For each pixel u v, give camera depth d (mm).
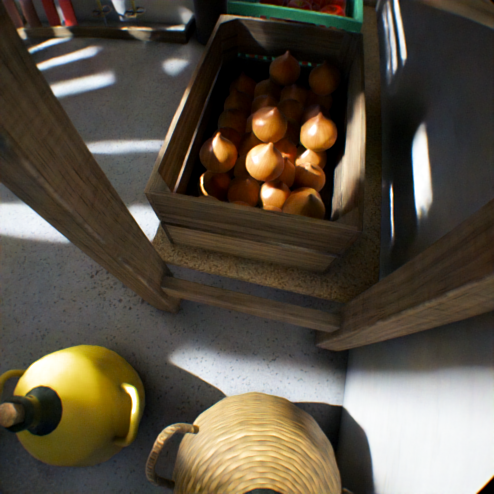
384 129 752
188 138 530
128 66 1126
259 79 711
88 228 297
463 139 385
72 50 1190
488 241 199
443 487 263
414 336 422
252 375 674
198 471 366
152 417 638
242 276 543
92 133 981
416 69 587
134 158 932
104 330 717
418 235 476
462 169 379
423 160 503
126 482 581
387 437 420
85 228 296
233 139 594
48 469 584
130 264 410
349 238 401
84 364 483
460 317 282
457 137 401
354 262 552
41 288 760
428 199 463
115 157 935
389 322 355
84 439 427
